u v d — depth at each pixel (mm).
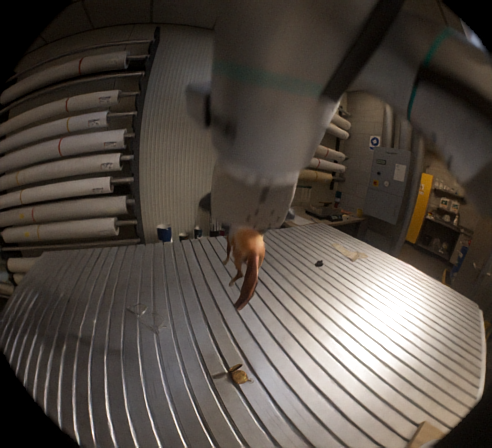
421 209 3009
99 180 795
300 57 54
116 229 995
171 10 527
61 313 222
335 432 118
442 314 335
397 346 285
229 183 170
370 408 147
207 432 129
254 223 233
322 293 538
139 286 459
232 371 259
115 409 99
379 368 239
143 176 1184
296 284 583
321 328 393
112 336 256
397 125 1401
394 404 131
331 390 215
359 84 101
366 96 1649
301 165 128
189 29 812
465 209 2083
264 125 91
